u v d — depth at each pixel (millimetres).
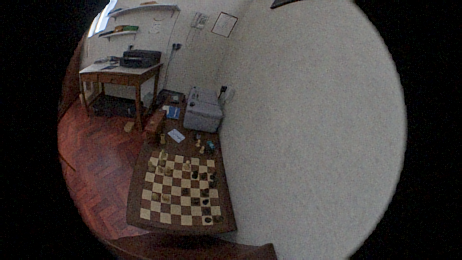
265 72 348
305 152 179
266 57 352
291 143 216
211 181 399
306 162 171
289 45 242
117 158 642
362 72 66
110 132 743
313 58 171
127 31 419
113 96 1015
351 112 100
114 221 220
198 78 1331
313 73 176
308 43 177
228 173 463
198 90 706
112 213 261
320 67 157
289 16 222
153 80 1162
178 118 617
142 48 808
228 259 101
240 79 542
